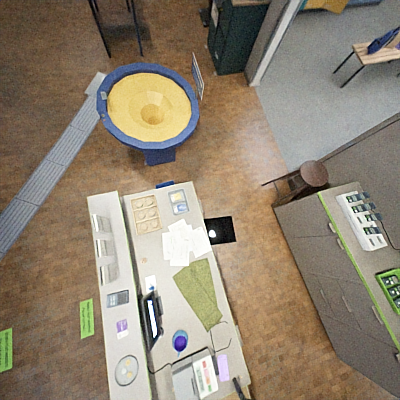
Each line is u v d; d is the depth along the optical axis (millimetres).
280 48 3551
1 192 2236
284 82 3349
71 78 2769
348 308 1819
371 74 3665
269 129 3038
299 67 3488
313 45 3681
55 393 1840
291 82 3370
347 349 2006
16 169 2325
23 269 2060
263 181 2761
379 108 3458
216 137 2860
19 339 1908
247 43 2828
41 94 2635
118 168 2501
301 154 2986
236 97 3122
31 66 2727
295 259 2397
